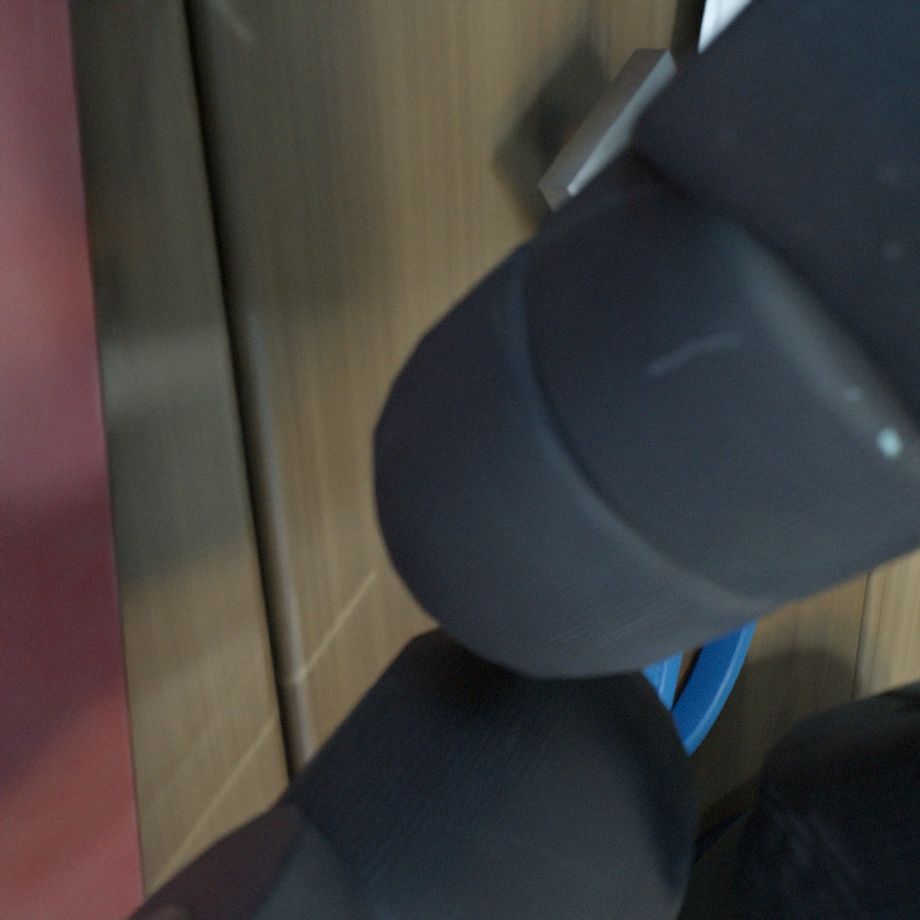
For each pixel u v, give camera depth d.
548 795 0.056
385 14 0.096
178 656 0.099
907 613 0.236
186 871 0.060
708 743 0.184
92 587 0.081
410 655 0.066
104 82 0.080
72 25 0.077
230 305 0.096
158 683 0.098
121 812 0.089
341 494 0.108
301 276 0.097
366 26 0.095
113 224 0.083
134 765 0.090
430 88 0.102
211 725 0.104
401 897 0.050
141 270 0.086
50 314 0.073
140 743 0.098
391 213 0.103
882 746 0.053
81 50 0.078
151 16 0.081
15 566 0.076
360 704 0.065
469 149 0.107
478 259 0.113
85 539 0.080
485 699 0.060
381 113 0.099
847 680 0.222
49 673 0.081
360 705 0.065
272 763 0.111
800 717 0.209
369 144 0.099
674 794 0.062
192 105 0.085
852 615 0.214
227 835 0.060
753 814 0.059
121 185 0.083
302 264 0.097
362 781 0.056
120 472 0.089
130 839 0.090
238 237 0.092
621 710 0.062
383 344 0.107
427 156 0.104
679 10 0.125
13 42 0.067
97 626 0.083
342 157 0.097
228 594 0.101
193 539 0.096
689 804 0.064
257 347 0.096
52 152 0.070
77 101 0.071
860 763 0.053
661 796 0.061
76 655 0.082
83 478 0.078
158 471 0.092
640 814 0.059
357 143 0.098
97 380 0.077
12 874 0.083
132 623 0.094
